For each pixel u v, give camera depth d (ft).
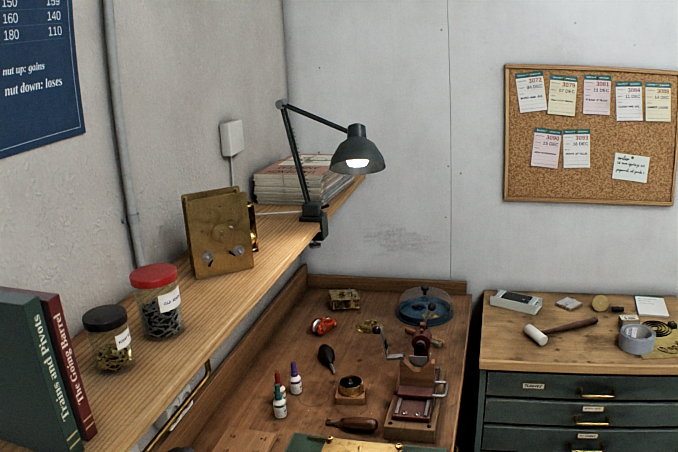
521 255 6.416
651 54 5.329
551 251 6.310
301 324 6.220
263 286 3.703
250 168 5.545
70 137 3.036
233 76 5.075
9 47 2.482
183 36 4.176
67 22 2.891
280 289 6.452
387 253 6.818
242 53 5.229
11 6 2.446
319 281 7.069
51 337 2.049
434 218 6.534
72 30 2.943
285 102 4.663
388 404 4.758
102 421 2.345
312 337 5.935
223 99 4.910
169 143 4.097
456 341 5.673
